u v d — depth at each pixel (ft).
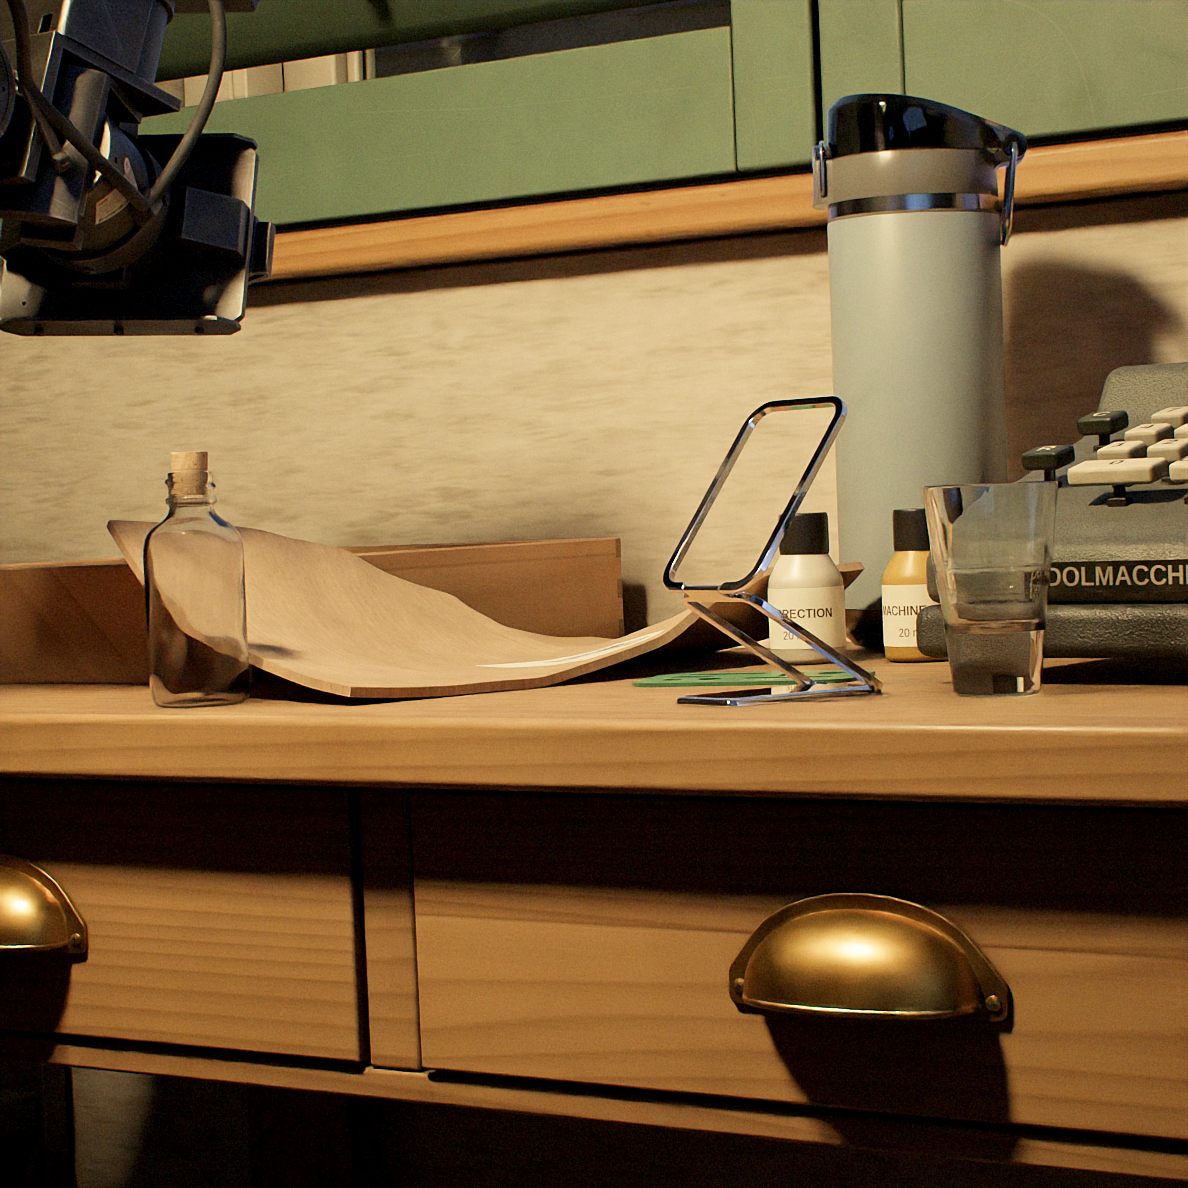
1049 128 4.473
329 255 5.304
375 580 4.254
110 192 3.795
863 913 3.014
